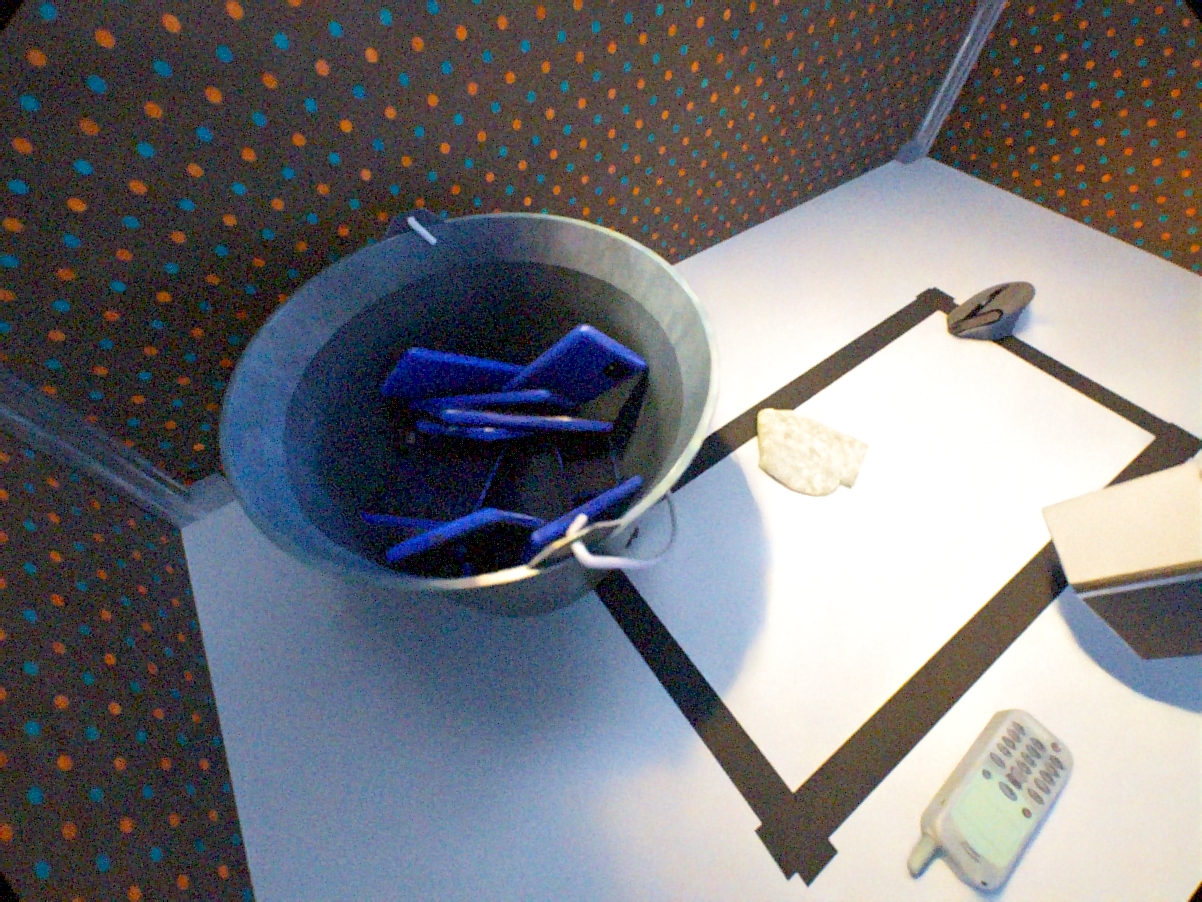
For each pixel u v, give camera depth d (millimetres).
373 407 433
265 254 409
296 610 461
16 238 317
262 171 369
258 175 370
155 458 473
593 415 527
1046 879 342
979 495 512
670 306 362
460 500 321
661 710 407
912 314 670
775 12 539
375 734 402
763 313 677
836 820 363
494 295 450
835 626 442
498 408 429
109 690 327
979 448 545
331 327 379
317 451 361
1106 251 738
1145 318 655
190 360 431
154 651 384
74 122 298
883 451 546
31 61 271
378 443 443
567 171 525
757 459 544
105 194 328
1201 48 592
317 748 397
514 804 373
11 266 325
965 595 454
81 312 363
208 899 312
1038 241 756
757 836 359
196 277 391
